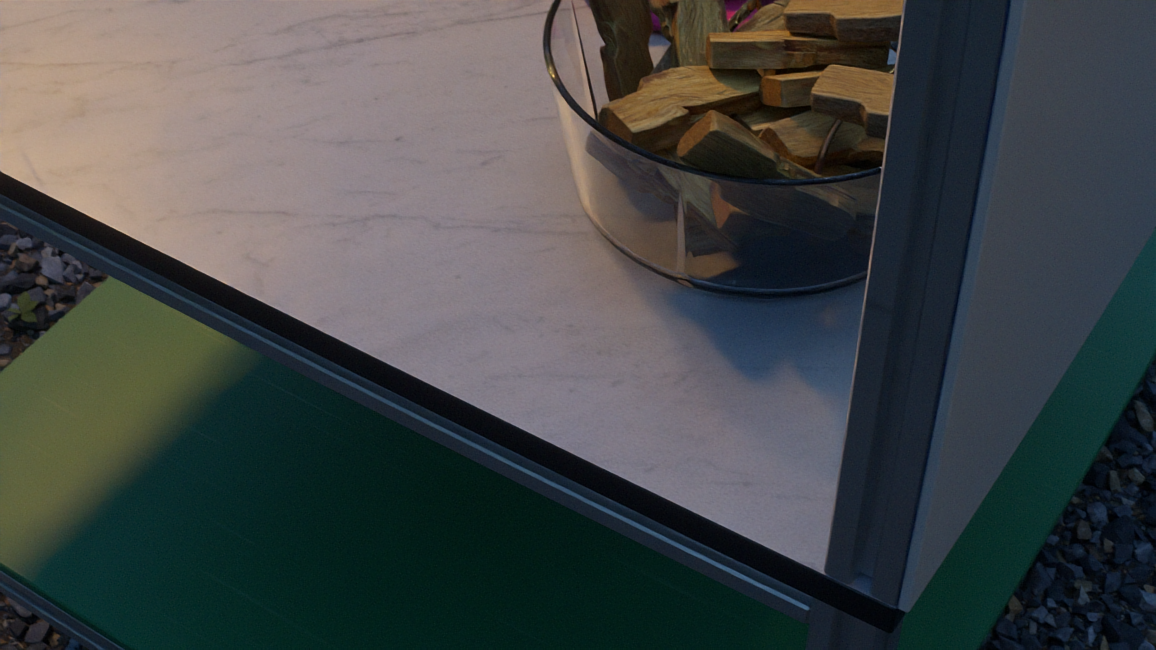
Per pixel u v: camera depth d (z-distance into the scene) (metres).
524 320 1.045
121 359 1.707
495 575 1.541
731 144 0.967
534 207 1.110
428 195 1.117
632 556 1.556
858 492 0.875
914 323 0.804
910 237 0.768
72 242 1.156
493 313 1.049
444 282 1.066
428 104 1.176
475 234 1.093
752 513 0.952
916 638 1.497
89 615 1.507
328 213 1.106
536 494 1.601
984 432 0.891
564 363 1.023
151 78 1.195
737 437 0.987
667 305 1.054
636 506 0.976
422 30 1.229
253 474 1.614
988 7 0.676
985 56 0.689
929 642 1.494
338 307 1.052
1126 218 1.003
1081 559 1.836
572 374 1.017
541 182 1.125
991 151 0.714
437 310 1.050
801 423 0.994
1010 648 1.758
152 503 1.590
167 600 1.519
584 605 1.521
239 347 1.718
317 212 1.106
